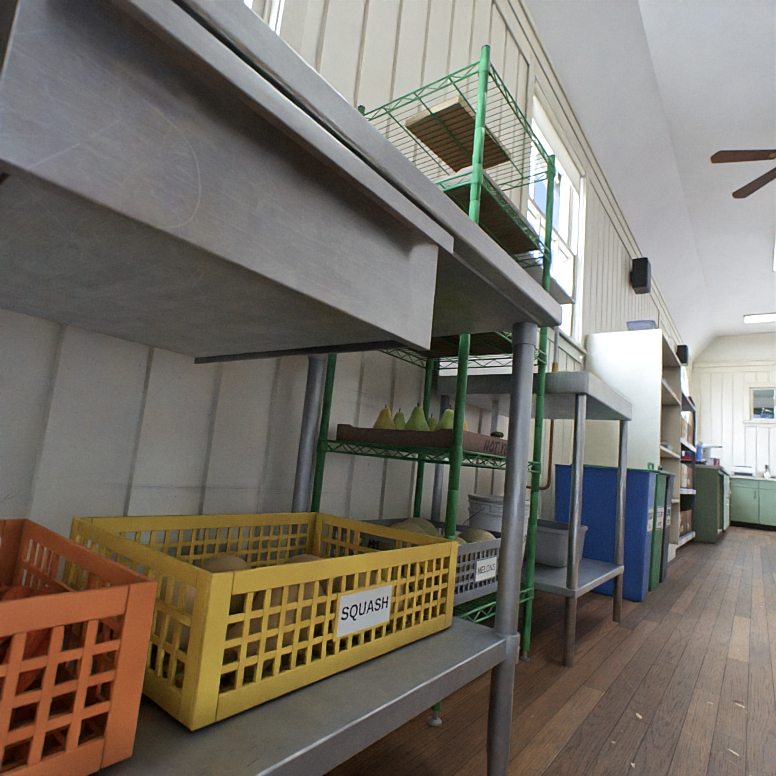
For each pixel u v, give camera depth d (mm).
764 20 3173
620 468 2033
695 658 1613
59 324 920
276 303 541
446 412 1261
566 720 1114
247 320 626
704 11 3148
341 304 505
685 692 1334
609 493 2451
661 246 5635
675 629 1924
